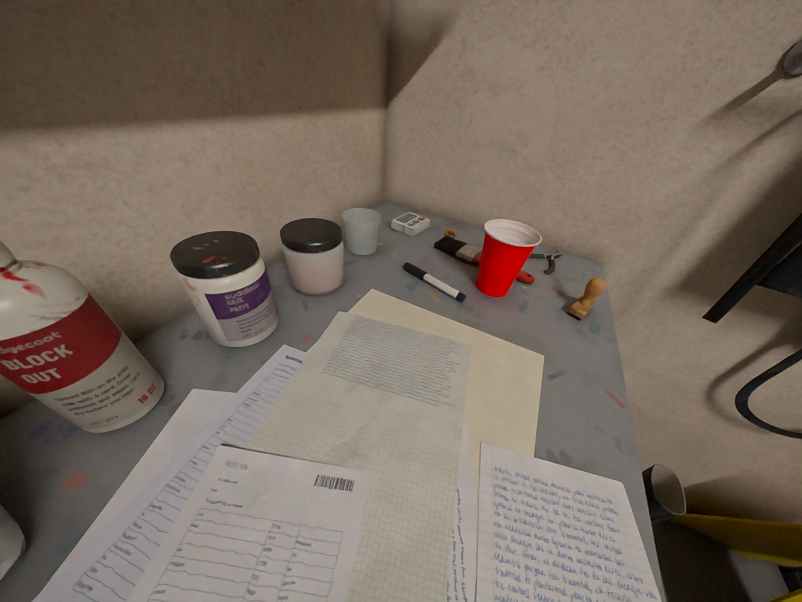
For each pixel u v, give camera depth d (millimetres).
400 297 471
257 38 367
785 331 596
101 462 246
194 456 256
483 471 275
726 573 947
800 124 439
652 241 607
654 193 561
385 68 629
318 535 223
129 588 191
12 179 235
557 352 413
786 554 823
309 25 427
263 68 388
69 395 222
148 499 229
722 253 568
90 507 222
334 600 197
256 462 256
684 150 509
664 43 451
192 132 339
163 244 354
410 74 625
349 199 682
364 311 434
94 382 228
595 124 541
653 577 228
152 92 294
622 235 625
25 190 243
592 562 230
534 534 241
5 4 205
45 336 192
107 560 200
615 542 243
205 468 250
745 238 540
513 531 240
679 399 788
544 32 501
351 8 486
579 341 437
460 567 219
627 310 712
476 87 587
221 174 387
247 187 429
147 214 328
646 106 498
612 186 583
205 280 288
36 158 242
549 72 527
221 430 276
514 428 313
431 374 356
